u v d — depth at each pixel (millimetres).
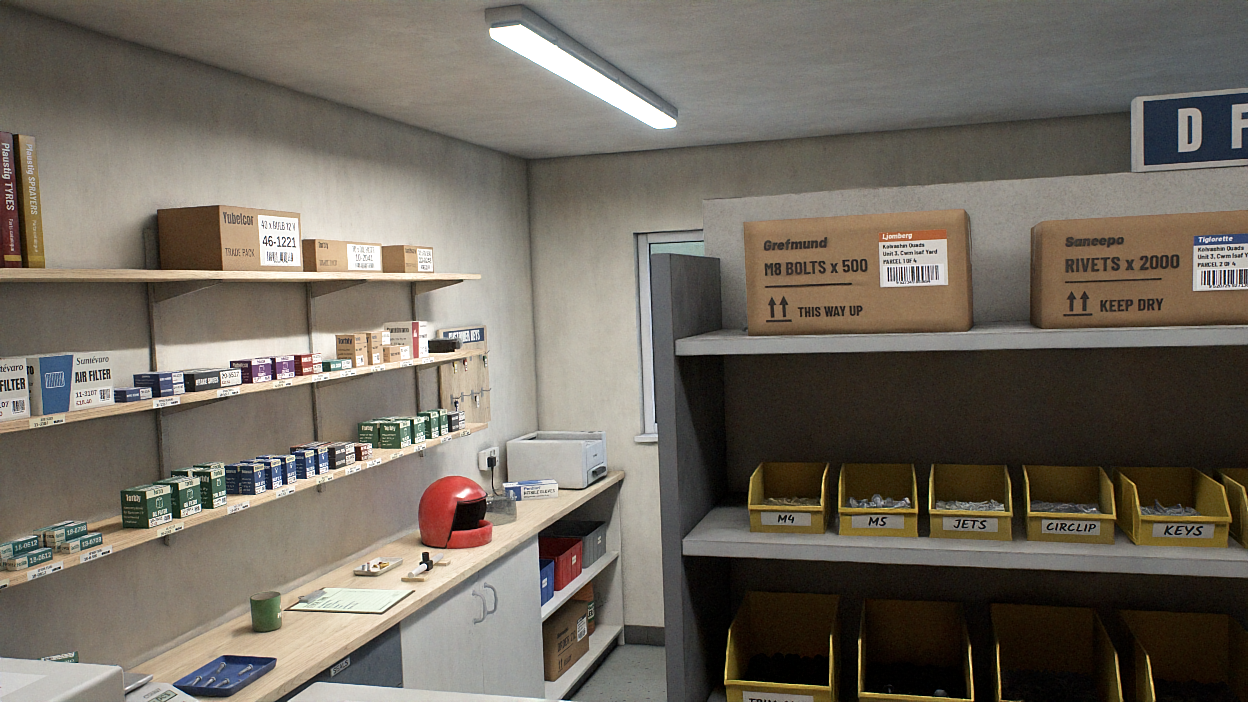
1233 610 1516
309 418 3315
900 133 4614
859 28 2740
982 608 1620
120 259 2554
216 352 2890
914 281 1331
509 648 3746
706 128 4355
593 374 5130
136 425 2595
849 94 3694
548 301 5171
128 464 2567
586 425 5161
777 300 1398
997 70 3364
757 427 1704
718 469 1658
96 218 2482
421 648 3108
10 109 2255
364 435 3486
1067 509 1420
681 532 1410
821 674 1543
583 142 4627
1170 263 1254
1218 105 1469
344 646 2674
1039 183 1550
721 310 1704
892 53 3055
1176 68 3443
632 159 4988
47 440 2334
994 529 1334
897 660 1587
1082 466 1440
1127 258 1270
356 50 2773
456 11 2432
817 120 4253
